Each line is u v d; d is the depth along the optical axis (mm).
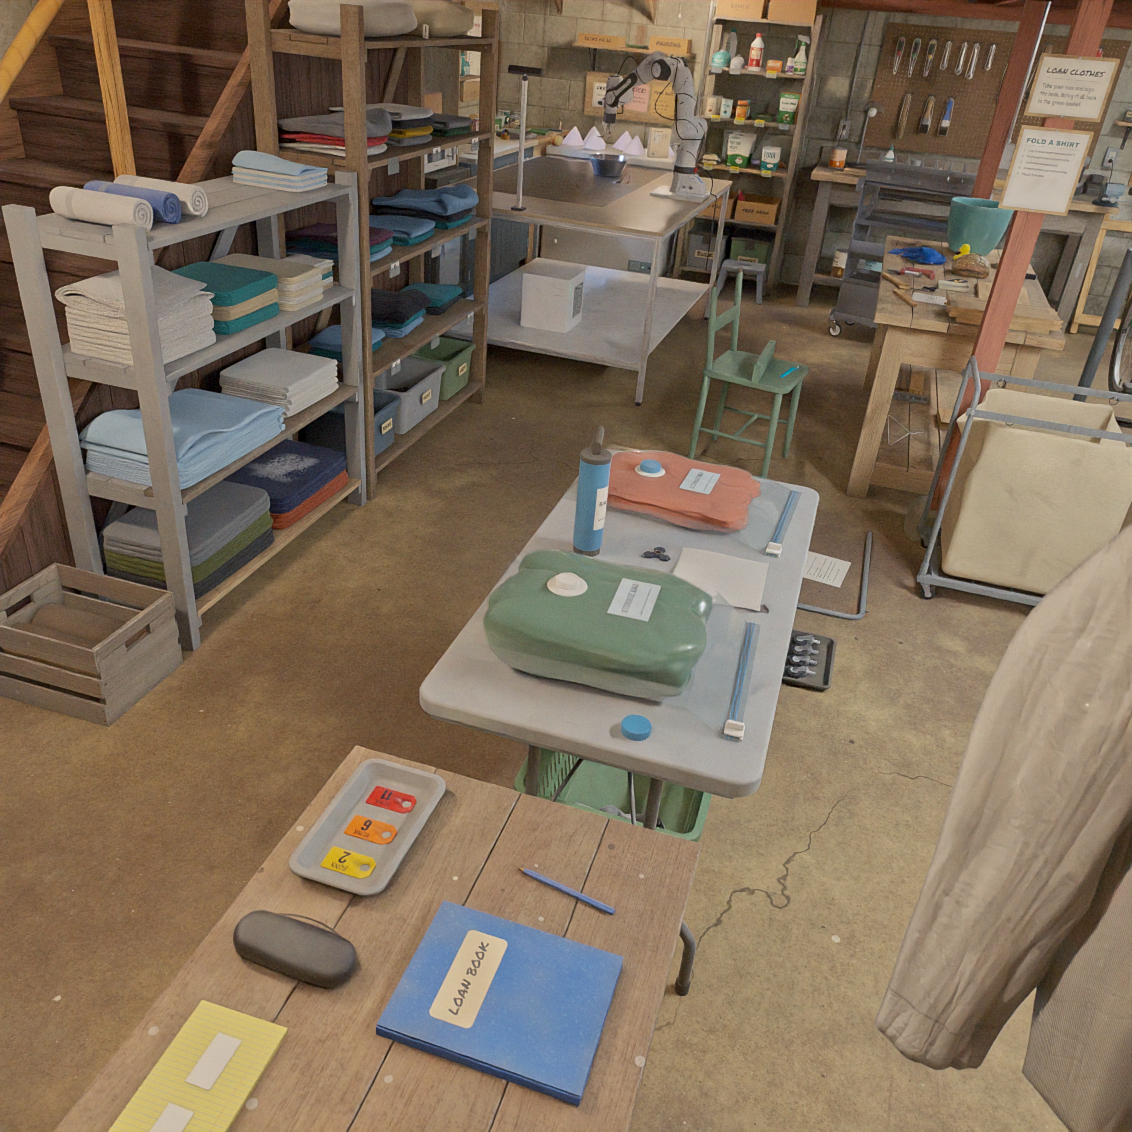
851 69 6883
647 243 7238
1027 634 737
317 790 2526
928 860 2483
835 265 7129
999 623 3504
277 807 2464
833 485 4428
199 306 2754
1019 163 3347
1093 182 6627
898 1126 1885
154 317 2503
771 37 6941
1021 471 3301
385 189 4381
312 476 3545
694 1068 1950
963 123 6809
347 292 3419
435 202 4174
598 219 4816
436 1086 1090
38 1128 1763
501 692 1736
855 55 6843
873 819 2594
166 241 2487
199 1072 1075
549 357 5678
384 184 4363
